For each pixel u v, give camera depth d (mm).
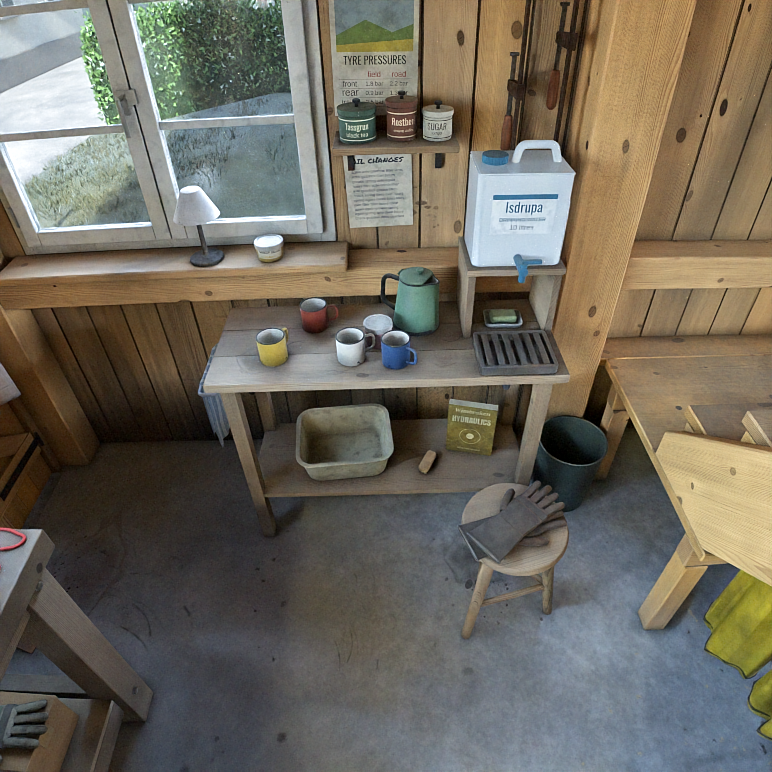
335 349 1631
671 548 1978
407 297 1605
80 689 1474
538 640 1739
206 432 2423
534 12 1396
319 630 1784
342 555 1999
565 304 1775
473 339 1622
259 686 1649
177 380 2222
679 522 2063
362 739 1531
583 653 1701
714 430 1476
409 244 1842
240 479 2283
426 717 1573
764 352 2016
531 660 1691
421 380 1520
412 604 1848
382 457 1864
